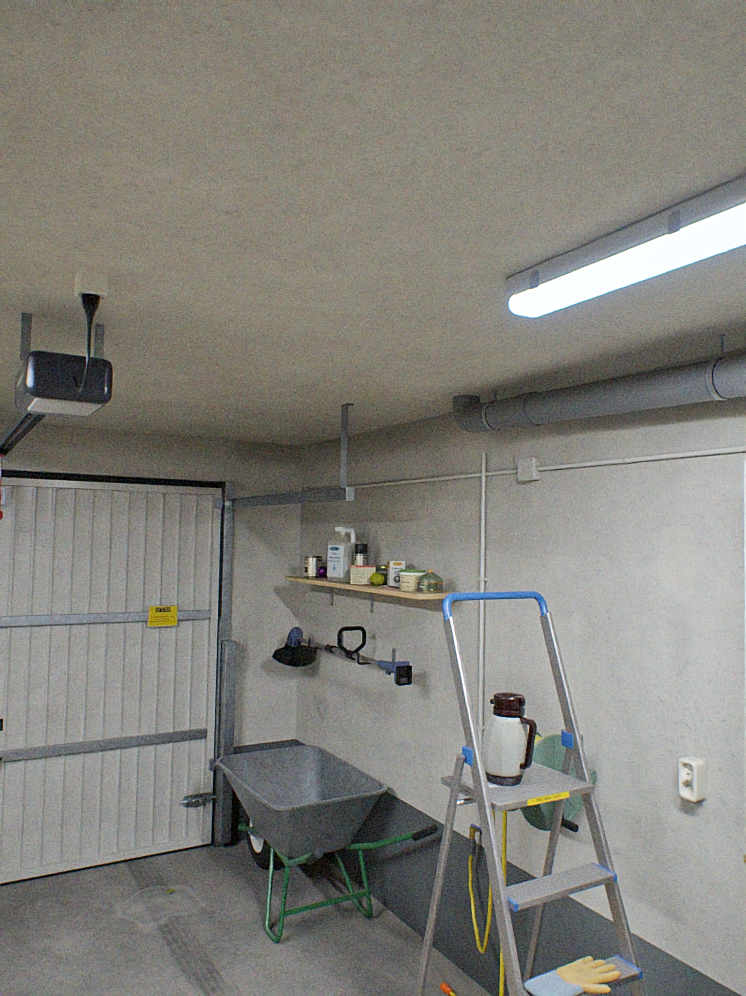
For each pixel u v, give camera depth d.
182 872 4.014
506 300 1.779
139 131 1.061
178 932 3.410
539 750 2.457
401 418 3.569
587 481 2.662
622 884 2.458
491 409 2.786
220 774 4.316
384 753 3.749
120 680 4.167
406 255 1.508
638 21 0.817
